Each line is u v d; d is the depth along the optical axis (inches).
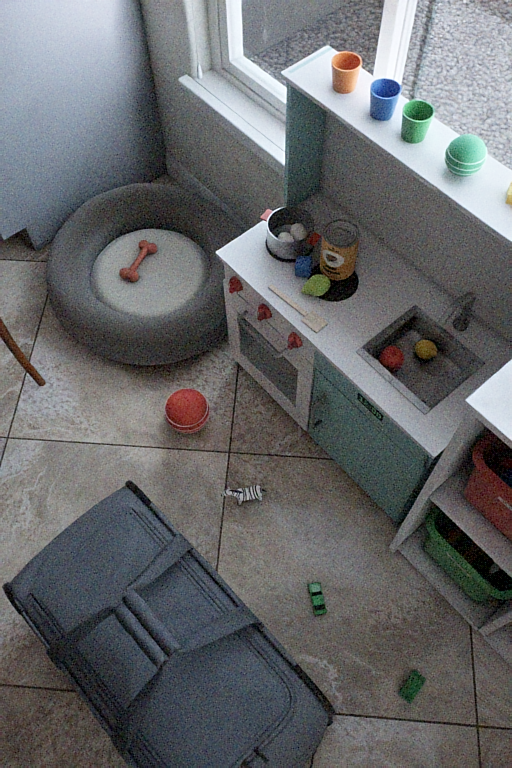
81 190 82.97
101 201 79.51
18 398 74.67
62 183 80.22
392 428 52.63
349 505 68.02
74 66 70.62
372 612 62.97
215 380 75.30
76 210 80.14
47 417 73.46
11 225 79.39
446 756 57.19
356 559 65.38
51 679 60.69
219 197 83.84
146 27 72.90
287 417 72.92
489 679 60.01
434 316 55.25
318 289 54.99
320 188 61.88
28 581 52.15
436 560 61.63
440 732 58.07
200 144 79.32
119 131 80.63
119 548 51.81
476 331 54.47
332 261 54.95
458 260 52.67
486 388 38.60
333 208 61.15
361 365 53.14
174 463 70.58
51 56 68.10
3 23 62.60
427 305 55.79
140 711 43.74
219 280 73.66
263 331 61.89
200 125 76.51
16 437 72.37
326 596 63.75
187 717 45.98
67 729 58.72
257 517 67.59
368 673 60.44
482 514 49.59
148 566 47.93
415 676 59.41
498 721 58.39
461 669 60.45
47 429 72.76
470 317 55.14
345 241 53.57
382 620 62.61
